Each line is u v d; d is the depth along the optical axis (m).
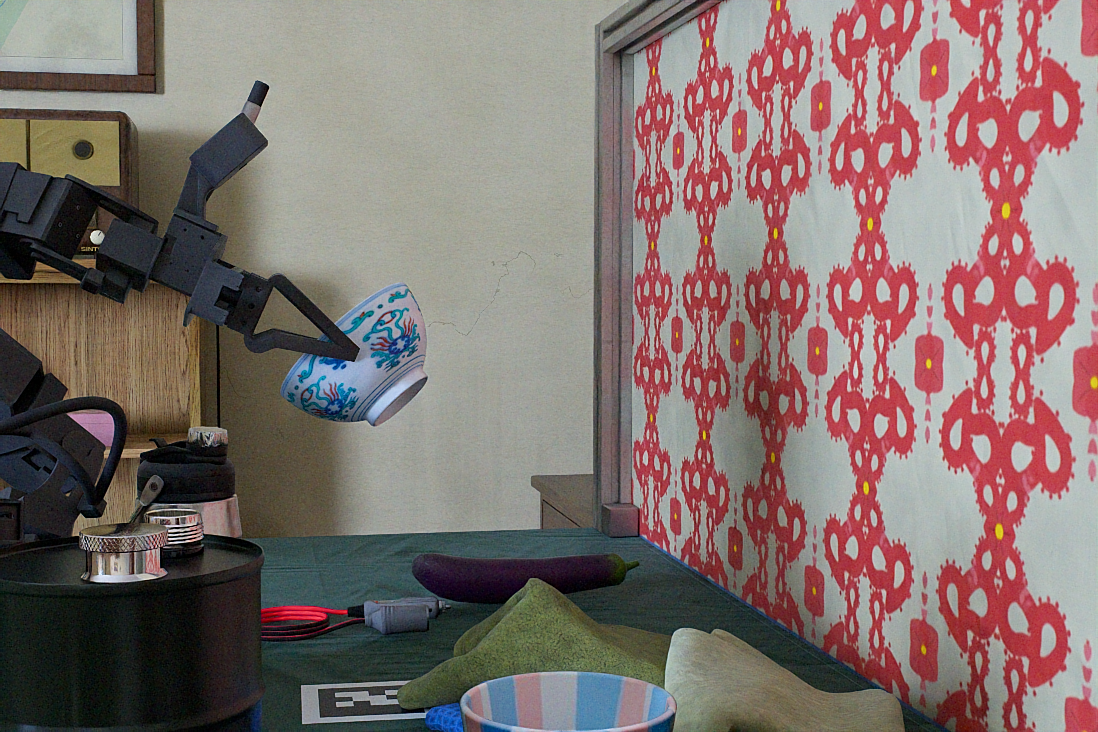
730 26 1.400
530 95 3.099
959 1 0.951
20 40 2.884
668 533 1.625
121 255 0.948
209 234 0.956
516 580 1.363
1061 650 0.839
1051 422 0.847
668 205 1.612
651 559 1.602
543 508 2.976
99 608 0.588
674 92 1.585
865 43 1.096
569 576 1.381
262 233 3.007
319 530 3.066
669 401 1.616
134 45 2.927
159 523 0.661
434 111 3.061
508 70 3.087
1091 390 0.807
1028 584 0.874
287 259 3.020
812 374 1.206
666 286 1.623
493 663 0.988
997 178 0.906
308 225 3.024
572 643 0.987
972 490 0.941
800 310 1.230
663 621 1.305
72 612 0.587
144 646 0.594
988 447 0.920
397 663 1.158
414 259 3.071
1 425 0.746
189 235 0.954
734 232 1.395
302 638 1.227
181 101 2.959
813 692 1.012
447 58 3.060
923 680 1.012
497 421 3.127
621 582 1.406
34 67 2.892
